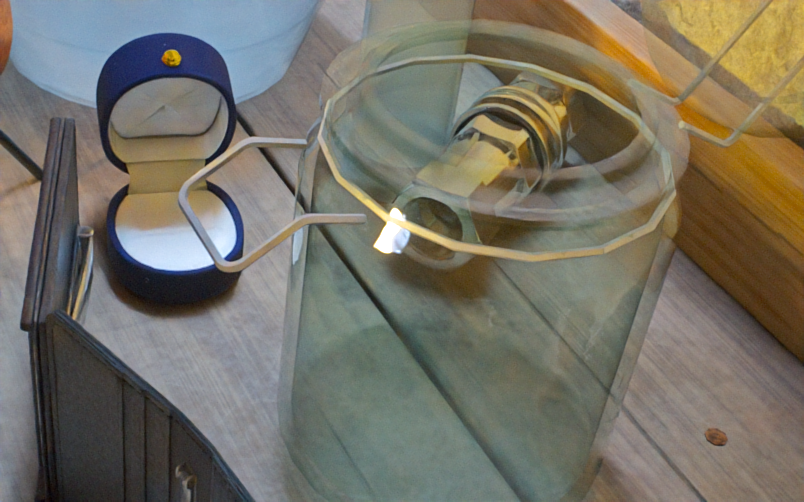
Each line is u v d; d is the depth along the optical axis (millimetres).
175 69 402
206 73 408
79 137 489
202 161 447
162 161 443
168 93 425
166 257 413
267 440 373
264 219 462
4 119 492
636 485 378
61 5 453
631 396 410
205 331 408
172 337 404
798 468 393
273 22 485
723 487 382
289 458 369
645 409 406
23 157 451
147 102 426
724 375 425
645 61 476
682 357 429
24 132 487
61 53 478
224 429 375
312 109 529
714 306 455
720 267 462
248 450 369
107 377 287
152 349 398
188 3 451
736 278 455
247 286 430
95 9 451
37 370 310
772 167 427
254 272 436
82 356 292
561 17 517
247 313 418
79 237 401
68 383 304
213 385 389
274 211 467
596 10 506
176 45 408
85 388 298
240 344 406
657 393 413
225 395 386
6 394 374
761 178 433
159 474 291
